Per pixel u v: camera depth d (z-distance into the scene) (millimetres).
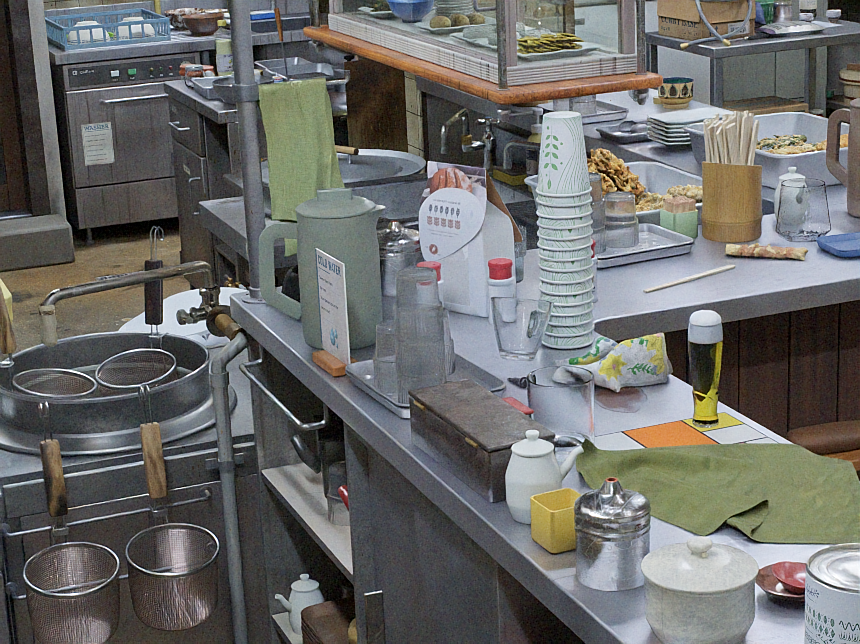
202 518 3027
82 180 7207
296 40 7387
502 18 3628
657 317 2743
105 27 7163
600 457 2149
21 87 7030
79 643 3002
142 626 3037
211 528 3038
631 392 2375
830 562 1573
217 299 3105
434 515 2221
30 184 7140
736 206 3088
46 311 2871
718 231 3111
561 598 1816
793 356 3021
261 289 2633
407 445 2224
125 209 7305
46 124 7114
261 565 3091
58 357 3393
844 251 2964
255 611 3110
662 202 3335
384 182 4468
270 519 3039
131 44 7217
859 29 6813
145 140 7261
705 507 1967
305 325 2629
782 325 2998
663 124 3933
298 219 2590
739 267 2951
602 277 2930
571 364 2414
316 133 2845
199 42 7237
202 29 7338
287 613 3088
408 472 2209
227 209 4888
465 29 4085
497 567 2032
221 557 3059
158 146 7288
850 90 8531
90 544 2885
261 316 2803
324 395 2502
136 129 7236
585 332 2568
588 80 3738
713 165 3083
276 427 2999
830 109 9186
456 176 2722
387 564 2505
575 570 1851
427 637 2318
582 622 1775
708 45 6593
